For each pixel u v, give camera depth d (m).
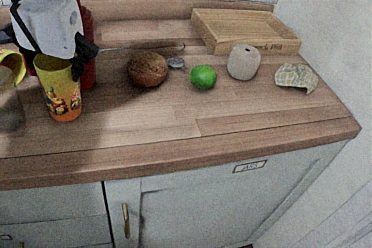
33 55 0.436
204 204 0.711
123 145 0.493
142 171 0.486
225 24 0.876
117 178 0.483
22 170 0.424
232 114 0.588
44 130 0.490
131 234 0.722
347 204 0.683
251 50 0.647
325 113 0.638
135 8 0.806
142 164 0.472
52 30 0.341
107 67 0.646
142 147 0.496
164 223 0.741
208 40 0.758
